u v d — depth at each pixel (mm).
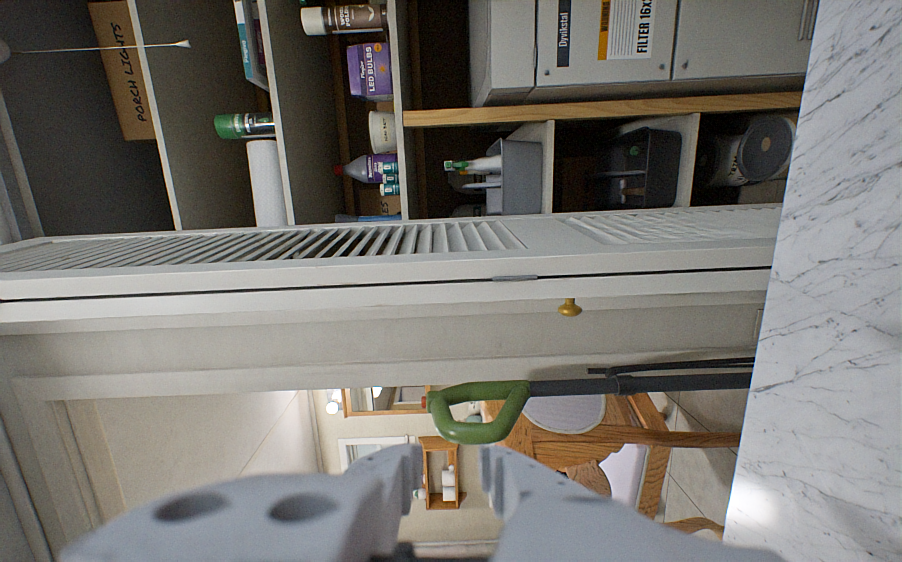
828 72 256
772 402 311
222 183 1254
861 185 239
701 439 1203
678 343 836
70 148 1122
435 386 2958
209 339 837
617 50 838
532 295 508
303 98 1156
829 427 265
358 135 1575
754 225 624
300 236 725
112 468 1022
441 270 501
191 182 1095
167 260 603
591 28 828
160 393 855
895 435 227
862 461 245
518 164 1029
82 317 517
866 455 243
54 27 1090
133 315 516
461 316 822
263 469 2210
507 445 1138
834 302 258
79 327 814
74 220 1125
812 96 267
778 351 303
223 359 848
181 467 1530
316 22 948
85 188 1164
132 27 984
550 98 962
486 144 1582
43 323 813
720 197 1438
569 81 853
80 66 1166
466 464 3131
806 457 283
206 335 834
